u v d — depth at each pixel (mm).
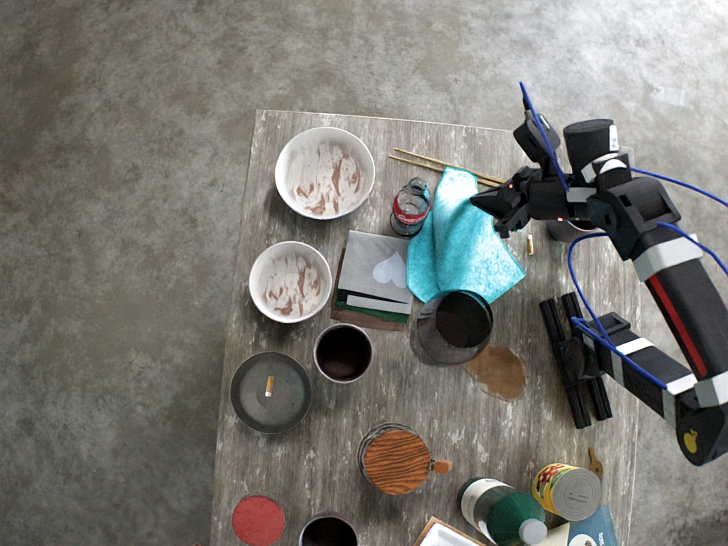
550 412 931
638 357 710
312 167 999
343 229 985
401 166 1010
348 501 896
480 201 813
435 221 936
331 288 965
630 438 923
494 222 994
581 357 811
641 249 600
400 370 941
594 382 922
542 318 962
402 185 1003
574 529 866
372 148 1016
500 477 908
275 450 910
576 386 920
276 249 928
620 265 984
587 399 936
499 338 954
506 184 747
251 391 922
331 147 992
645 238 591
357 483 903
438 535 863
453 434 921
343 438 917
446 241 886
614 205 619
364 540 884
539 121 661
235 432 914
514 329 958
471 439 920
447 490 903
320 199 991
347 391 932
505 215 732
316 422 921
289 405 920
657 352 705
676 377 645
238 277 965
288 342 946
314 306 938
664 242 586
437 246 913
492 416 928
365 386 934
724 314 545
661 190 608
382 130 1024
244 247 976
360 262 961
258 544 738
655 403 663
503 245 981
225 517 886
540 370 945
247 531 741
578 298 971
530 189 737
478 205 815
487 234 974
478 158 1017
